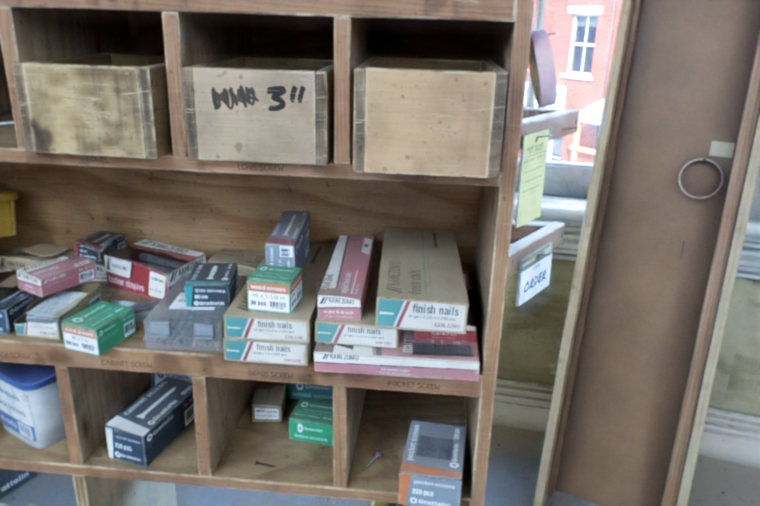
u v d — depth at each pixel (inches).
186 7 28.96
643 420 57.21
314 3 28.40
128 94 29.63
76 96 29.98
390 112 28.15
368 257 38.96
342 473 36.90
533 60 31.40
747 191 49.20
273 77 29.04
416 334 34.76
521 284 36.77
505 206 30.66
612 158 55.10
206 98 29.63
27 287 38.01
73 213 45.77
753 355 64.07
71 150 30.92
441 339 34.77
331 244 44.18
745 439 66.03
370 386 34.68
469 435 40.32
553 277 66.27
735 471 65.86
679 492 53.13
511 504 60.52
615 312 57.50
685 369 55.35
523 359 69.98
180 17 29.46
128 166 31.77
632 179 55.97
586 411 59.35
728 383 65.78
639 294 56.49
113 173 44.48
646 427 57.14
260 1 28.58
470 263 44.29
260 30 40.38
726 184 52.83
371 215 43.78
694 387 52.50
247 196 44.14
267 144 30.11
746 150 49.51
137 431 38.07
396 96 27.90
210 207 44.66
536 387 70.32
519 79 28.66
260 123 29.80
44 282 37.53
